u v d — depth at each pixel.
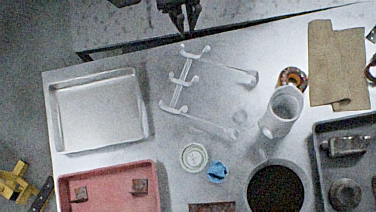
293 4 1.090
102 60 1.083
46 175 2.032
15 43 2.096
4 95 2.090
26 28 2.091
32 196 2.038
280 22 1.017
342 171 0.972
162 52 1.059
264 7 1.101
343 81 0.972
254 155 1.009
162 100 1.052
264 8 1.101
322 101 0.989
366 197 0.961
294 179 0.970
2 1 2.120
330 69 0.973
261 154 0.951
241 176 1.012
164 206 1.037
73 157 1.081
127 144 1.060
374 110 0.972
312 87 0.995
